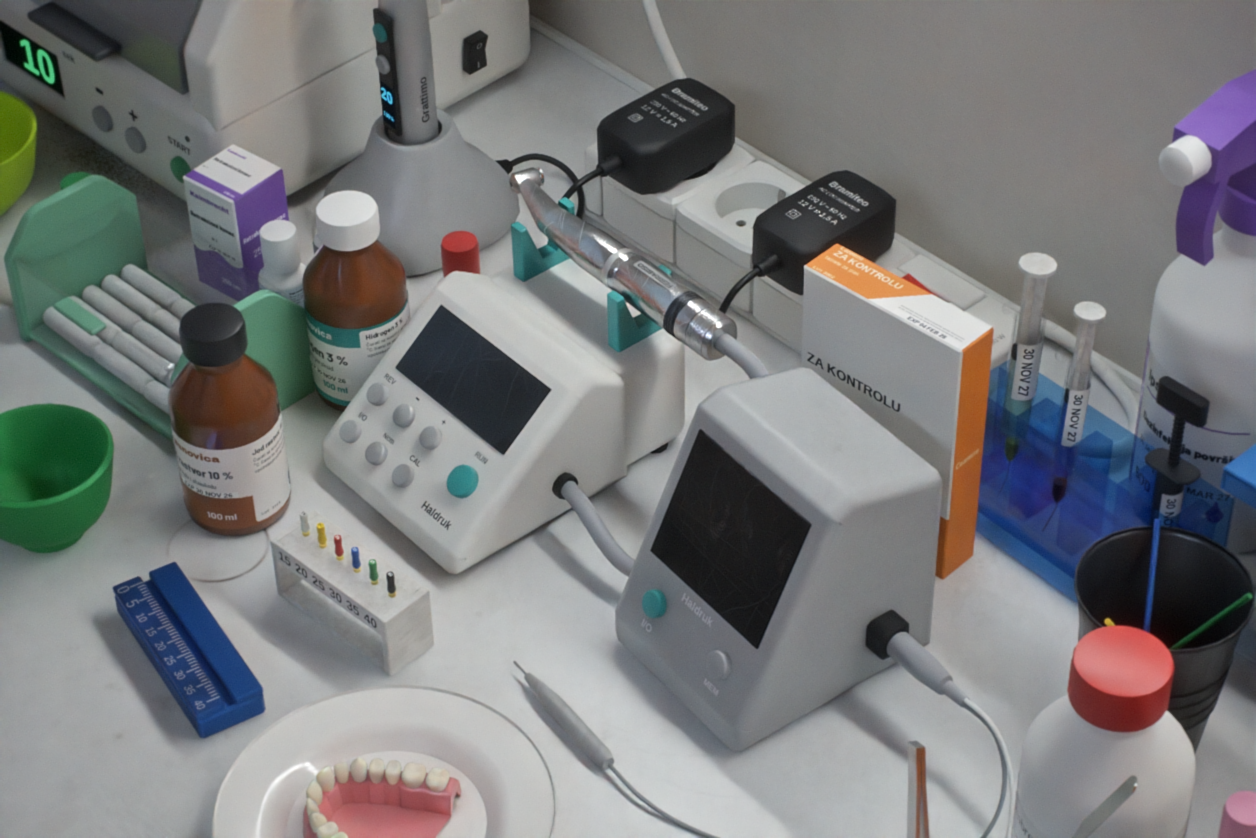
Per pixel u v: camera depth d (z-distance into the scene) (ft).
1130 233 4.006
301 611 3.797
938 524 3.552
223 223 4.240
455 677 3.694
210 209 4.242
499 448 3.820
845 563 3.458
